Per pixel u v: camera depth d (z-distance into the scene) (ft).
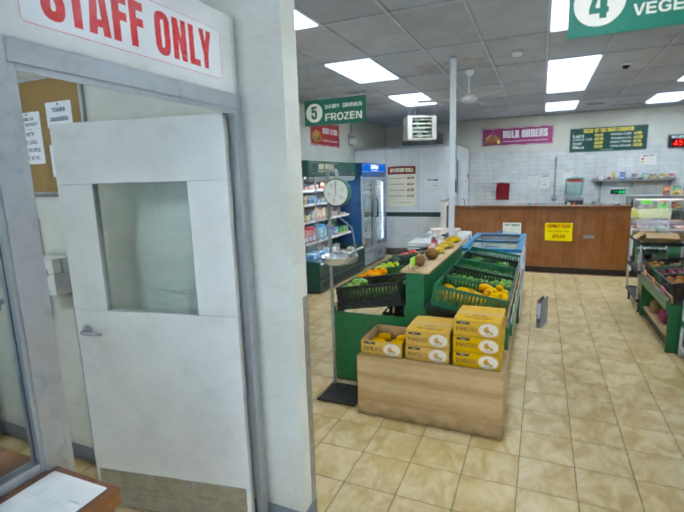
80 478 3.919
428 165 30.950
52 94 7.795
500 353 9.473
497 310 10.264
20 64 3.692
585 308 18.708
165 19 5.096
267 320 6.861
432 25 13.206
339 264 10.829
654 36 14.941
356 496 8.046
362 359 10.618
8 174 3.627
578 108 31.294
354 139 32.192
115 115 7.369
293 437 7.054
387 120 34.980
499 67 18.690
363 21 12.751
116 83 4.507
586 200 33.833
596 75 20.796
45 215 8.510
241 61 6.263
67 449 4.202
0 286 9.492
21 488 3.811
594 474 8.446
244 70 6.269
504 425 10.179
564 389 11.785
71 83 7.568
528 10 12.220
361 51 15.653
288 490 7.285
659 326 15.168
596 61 18.038
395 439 9.759
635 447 9.232
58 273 8.161
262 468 7.302
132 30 4.699
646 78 21.798
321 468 8.853
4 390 10.128
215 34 5.872
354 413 10.888
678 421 10.137
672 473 8.411
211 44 5.810
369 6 11.622
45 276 3.943
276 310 6.761
